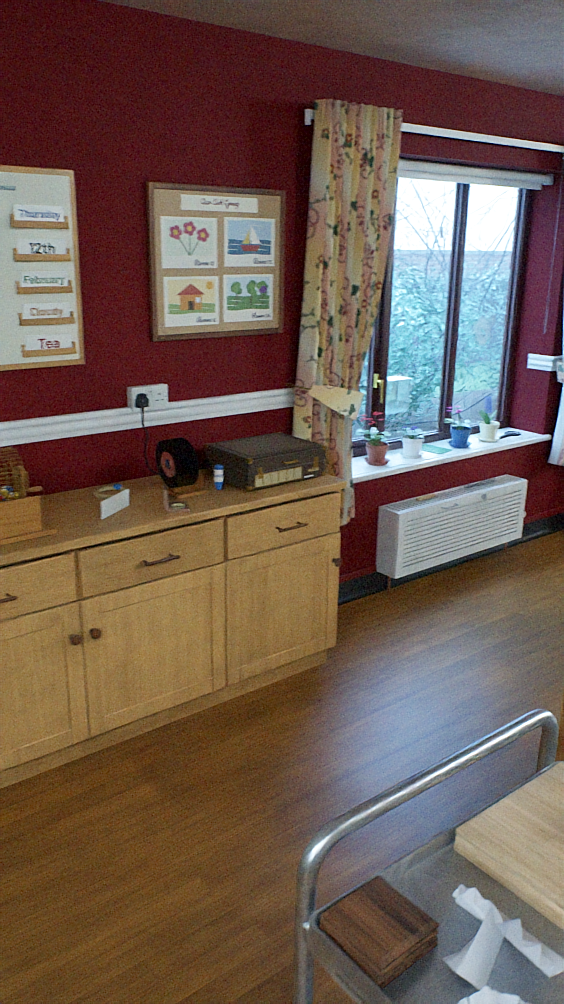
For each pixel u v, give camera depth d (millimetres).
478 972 918
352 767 2692
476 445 4380
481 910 956
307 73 3080
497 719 2979
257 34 2910
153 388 2969
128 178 2746
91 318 2789
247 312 3170
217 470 2891
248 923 2069
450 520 4095
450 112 3585
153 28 2671
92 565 2492
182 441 2847
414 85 3419
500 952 957
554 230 4372
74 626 2507
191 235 2935
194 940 2016
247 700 3074
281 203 3135
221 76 2864
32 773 2616
